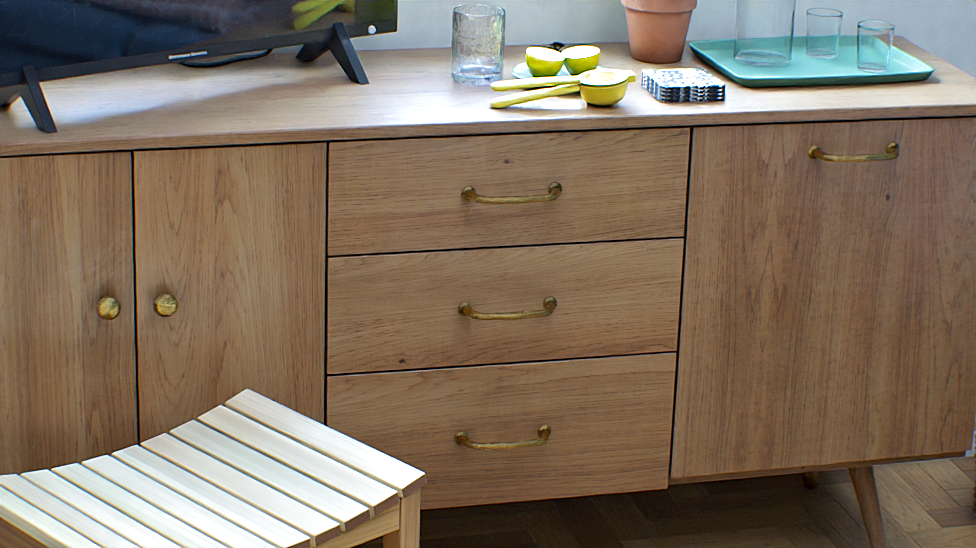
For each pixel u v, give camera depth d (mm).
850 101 3377
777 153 3344
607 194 3295
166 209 3131
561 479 3431
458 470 3381
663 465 3469
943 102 3394
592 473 3441
